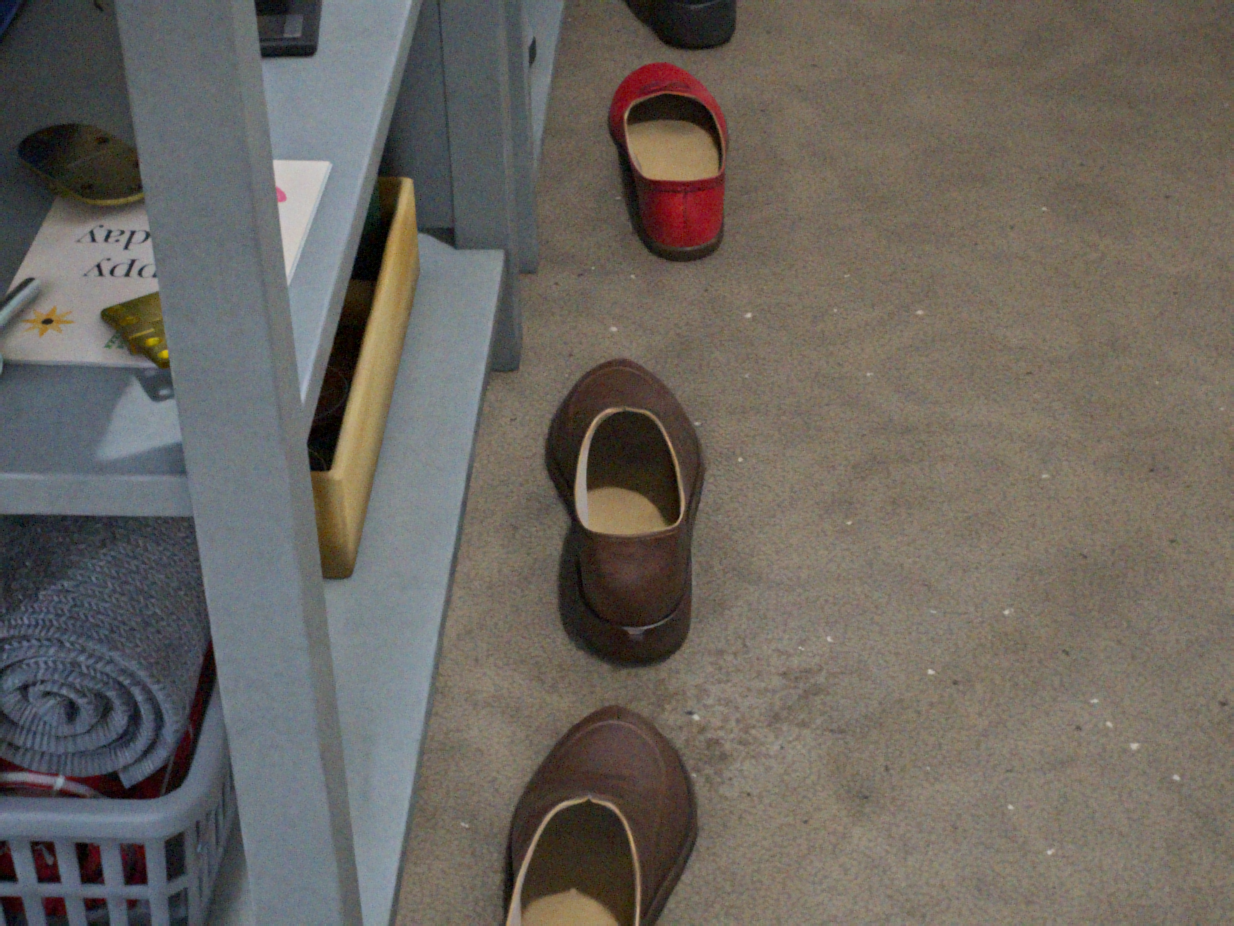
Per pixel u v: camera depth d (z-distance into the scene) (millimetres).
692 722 1372
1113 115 1888
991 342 1654
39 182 1047
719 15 1974
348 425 1330
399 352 1487
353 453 1330
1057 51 1971
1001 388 1613
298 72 1118
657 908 1252
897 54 1974
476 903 1270
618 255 1751
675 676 1402
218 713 1086
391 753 1226
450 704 1388
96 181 1029
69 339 950
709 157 1835
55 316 962
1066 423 1581
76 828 1042
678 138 1865
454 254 1586
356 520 1342
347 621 1305
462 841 1305
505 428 1592
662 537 1372
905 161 1842
